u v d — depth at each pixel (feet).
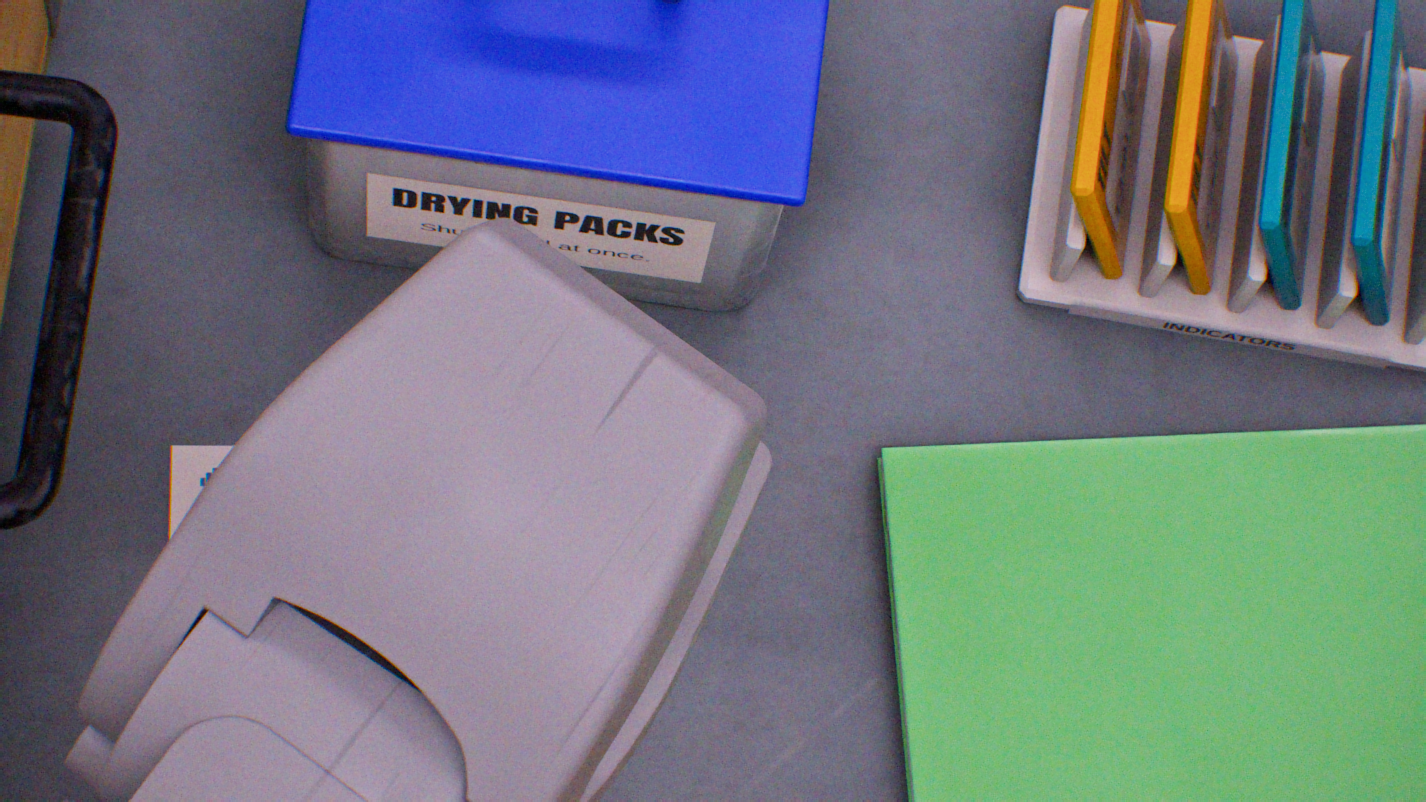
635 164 3.079
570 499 2.105
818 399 3.380
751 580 3.321
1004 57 3.503
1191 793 3.262
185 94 3.415
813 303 3.408
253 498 2.128
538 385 2.117
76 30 3.425
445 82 3.086
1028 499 3.333
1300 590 3.330
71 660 3.241
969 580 3.304
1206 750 3.276
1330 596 3.331
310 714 2.133
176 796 2.115
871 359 3.396
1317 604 3.327
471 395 2.116
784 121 3.104
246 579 2.136
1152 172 3.452
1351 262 3.342
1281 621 3.319
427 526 2.111
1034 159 3.473
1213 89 3.347
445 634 2.112
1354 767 3.284
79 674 3.238
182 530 2.142
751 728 3.279
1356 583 3.337
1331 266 3.386
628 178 3.078
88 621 3.253
